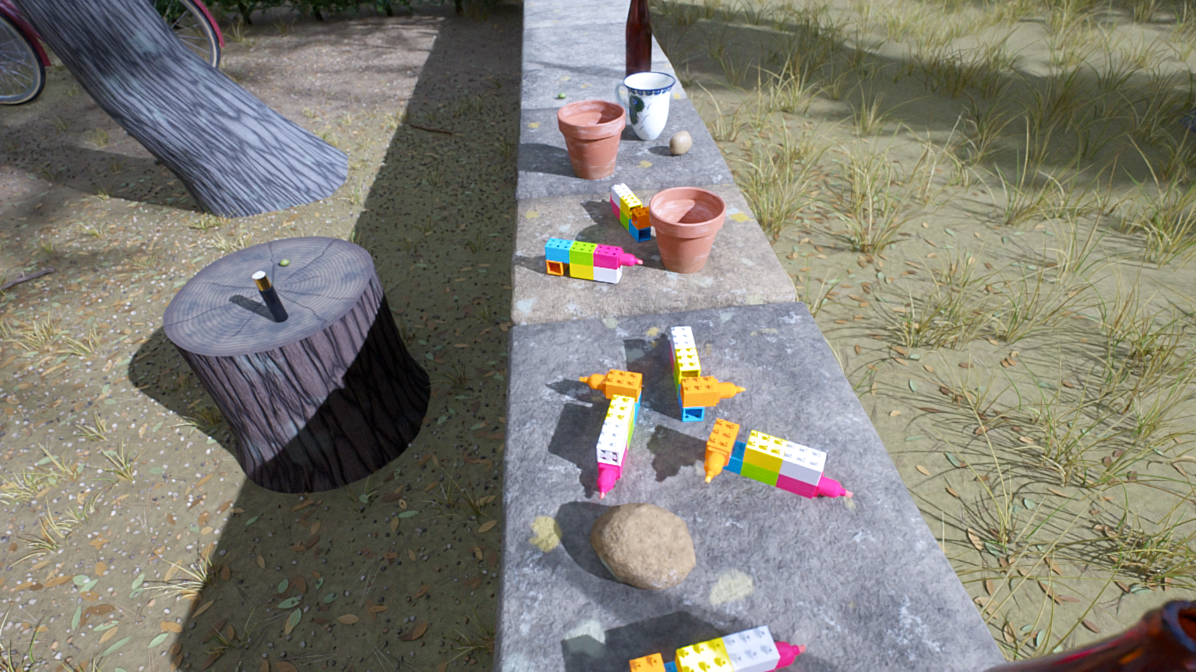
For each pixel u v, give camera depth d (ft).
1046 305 5.761
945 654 1.644
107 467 5.143
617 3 7.411
